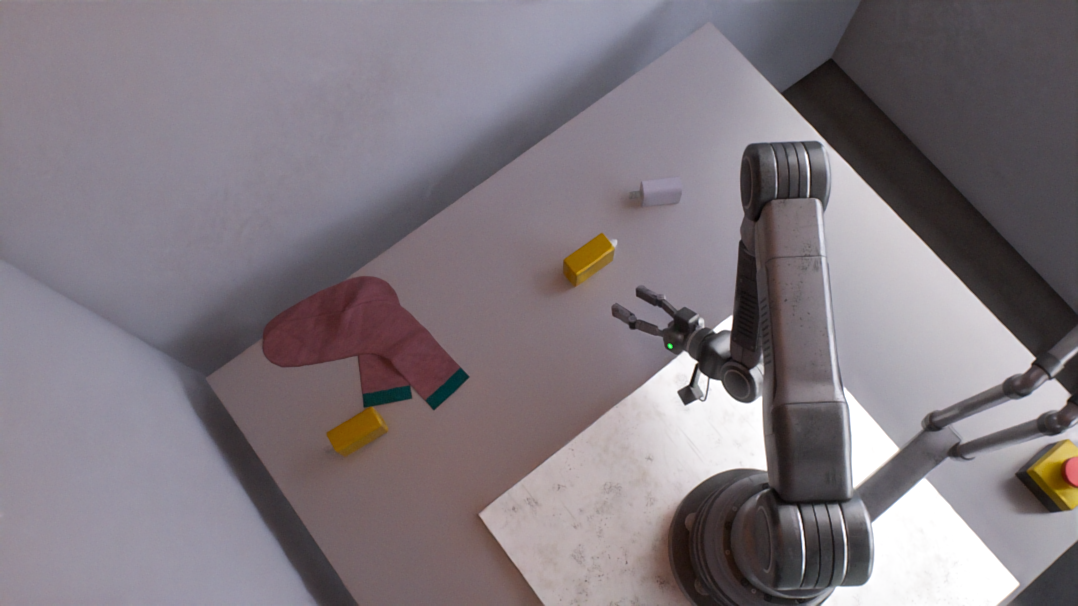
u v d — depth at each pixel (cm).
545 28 132.7
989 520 123.7
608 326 132.7
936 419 102.7
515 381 130.5
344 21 102.7
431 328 133.0
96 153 94.6
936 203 228.1
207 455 123.5
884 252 135.3
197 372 152.0
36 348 90.8
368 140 126.8
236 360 132.1
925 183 229.7
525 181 139.7
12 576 59.6
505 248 136.5
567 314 133.3
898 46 215.5
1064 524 123.4
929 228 226.2
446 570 123.0
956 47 199.6
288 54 101.2
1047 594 200.4
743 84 144.0
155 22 85.4
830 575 85.2
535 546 122.4
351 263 155.9
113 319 122.6
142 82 90.6
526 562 121.8
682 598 120.1
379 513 125.3
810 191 91.2
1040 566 121.9
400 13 108.0
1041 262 218.9
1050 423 83.9
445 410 129.4
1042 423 84.8
